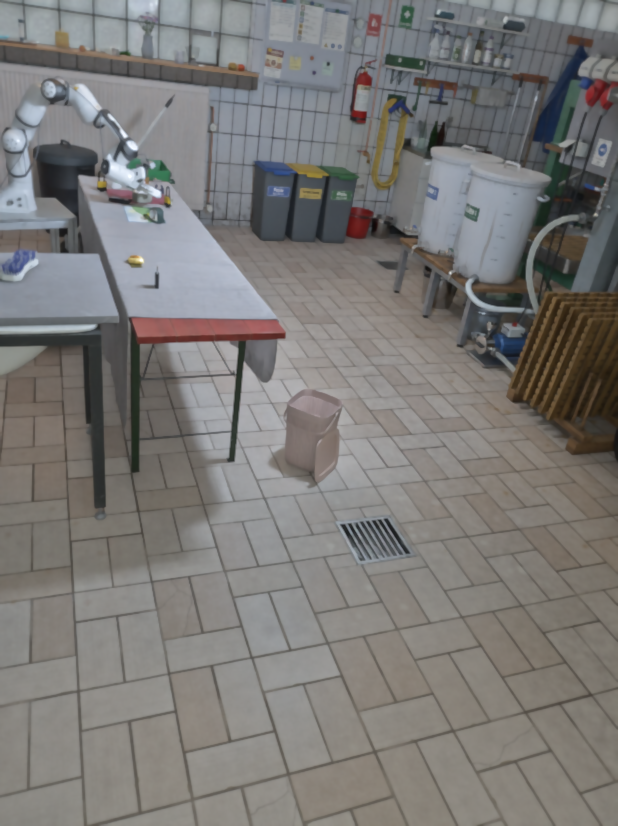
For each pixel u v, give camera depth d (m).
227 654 2.009
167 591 2.195
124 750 1.709
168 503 2.586
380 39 5.784
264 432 3.130
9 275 2.230
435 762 1.796
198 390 3.394
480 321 4.398
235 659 1.998
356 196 6.456
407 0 5.693
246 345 2.723
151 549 2.355
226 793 1.649
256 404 3.354
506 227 4.052
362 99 5.831
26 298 2.136
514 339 4.161
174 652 1.990
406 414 3.471
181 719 1.805
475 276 4.178
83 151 5.028
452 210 4.498
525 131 6.697
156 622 2.078
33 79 4.992
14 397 3.101
